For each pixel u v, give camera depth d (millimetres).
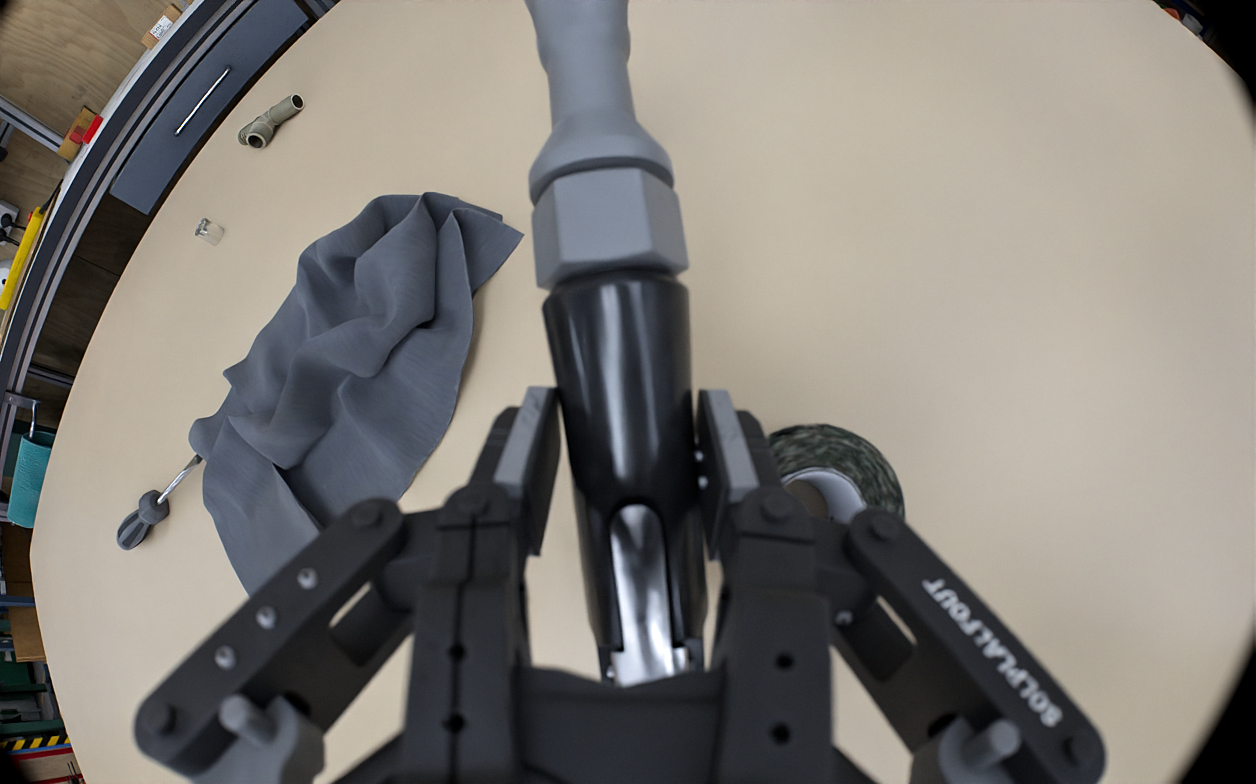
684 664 95
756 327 193
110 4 493
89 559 331
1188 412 114
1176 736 67
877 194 192
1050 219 162
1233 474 93
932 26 208
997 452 150
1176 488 110
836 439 126
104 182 449
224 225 362
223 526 253
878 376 173
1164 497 112
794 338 187
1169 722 74
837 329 183
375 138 311
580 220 100
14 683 1620
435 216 246
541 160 105
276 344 274
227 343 302
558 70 111
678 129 232
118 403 366
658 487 98
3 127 391
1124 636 103
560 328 103
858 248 189
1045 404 146
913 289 177
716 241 209
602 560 100
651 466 98
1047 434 143
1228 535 87
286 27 527
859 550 63
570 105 109
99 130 416
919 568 58
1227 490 93
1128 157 149
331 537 66
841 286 187
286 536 233
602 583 100
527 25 302
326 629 55
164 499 268
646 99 245
